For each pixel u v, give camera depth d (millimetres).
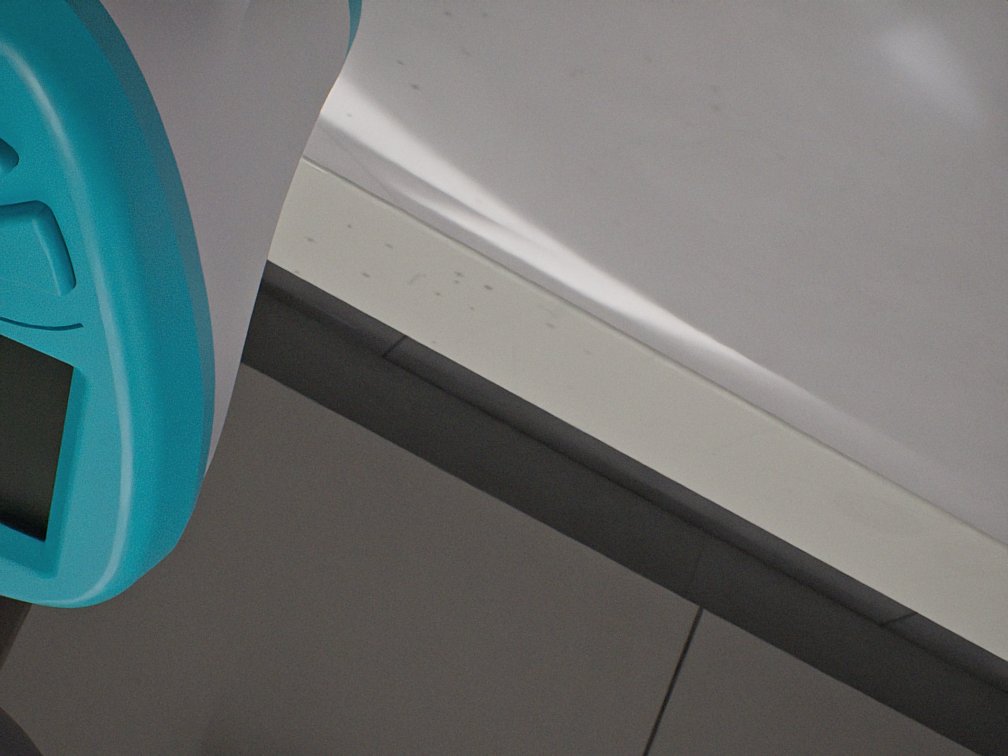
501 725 2517
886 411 299
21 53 175
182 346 199
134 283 189
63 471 212
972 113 242
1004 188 250
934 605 340
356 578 2507
